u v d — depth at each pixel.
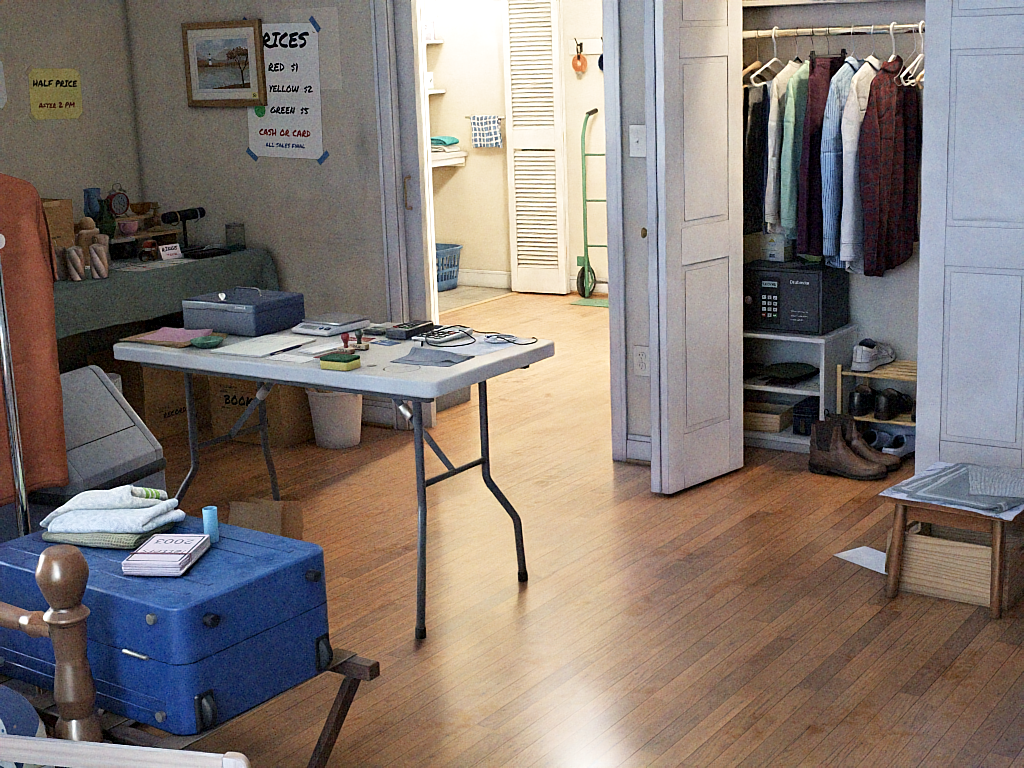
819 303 5.671
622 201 5.557
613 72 5.467
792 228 5.489
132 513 2.734
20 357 3.041
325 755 2.698
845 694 3.681
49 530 2.728
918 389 5.120
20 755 1.629
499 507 5.265
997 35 4.739
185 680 2.430
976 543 4.459
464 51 9.784
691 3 5.034
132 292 5.967
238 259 6.442
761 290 5.789
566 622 4.202
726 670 3.845
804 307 5.708
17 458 2.882
